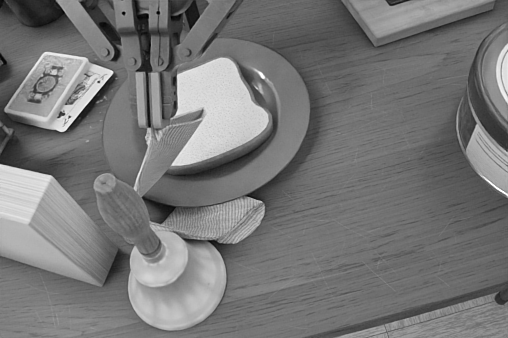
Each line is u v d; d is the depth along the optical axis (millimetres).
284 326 372
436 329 1054
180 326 377
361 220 408
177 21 312
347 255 395
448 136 439
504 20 504
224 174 434
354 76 487
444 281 373
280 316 377
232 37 537
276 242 408
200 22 295
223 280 392
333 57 504
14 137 495
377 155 438
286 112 456
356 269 388
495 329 1034
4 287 417
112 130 469
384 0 516
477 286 368
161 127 324
